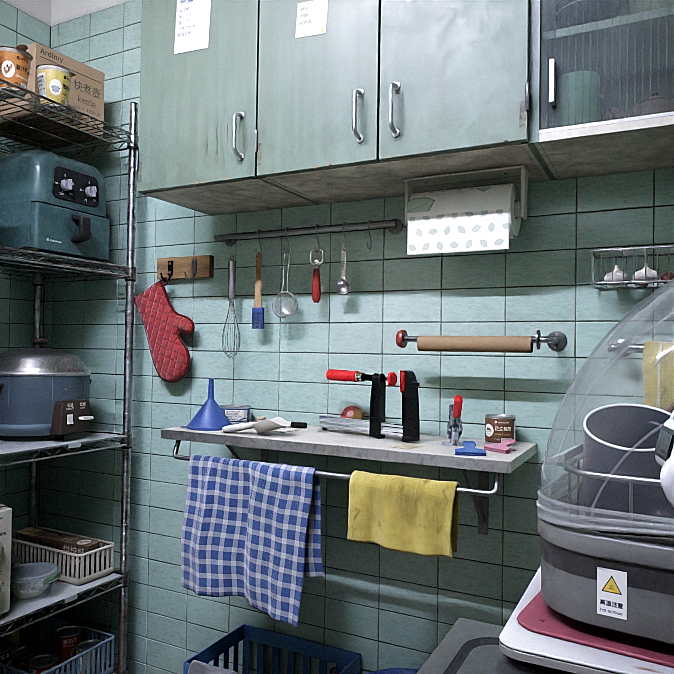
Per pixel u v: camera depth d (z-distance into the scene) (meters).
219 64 1.492
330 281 1.683
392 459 1.288
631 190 1.355
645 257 1.239
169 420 1.924
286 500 1.397
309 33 1.380
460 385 1.515
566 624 0.642
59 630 1.903
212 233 1.866
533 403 1.437
